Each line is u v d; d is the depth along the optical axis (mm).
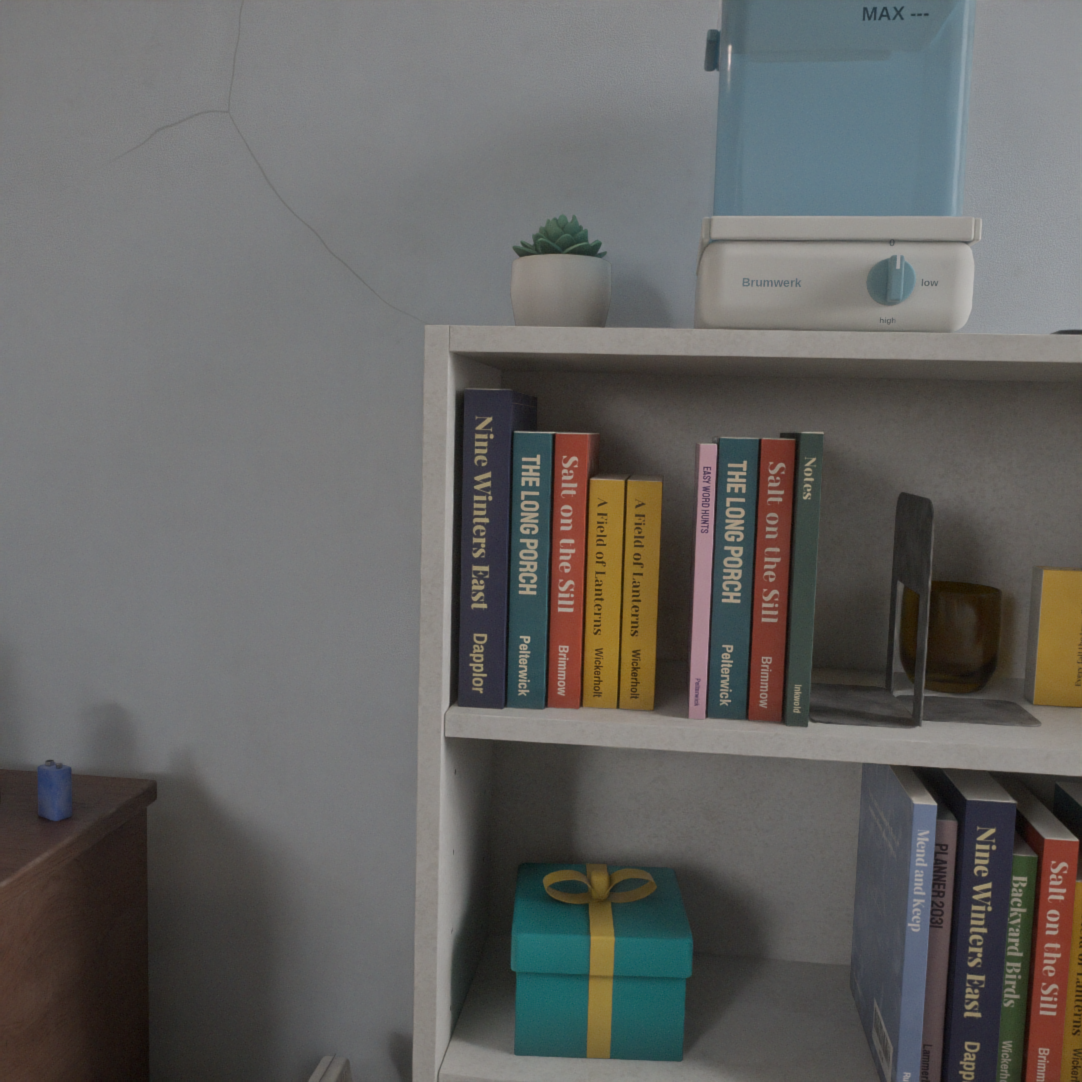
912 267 724
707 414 956
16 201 1056
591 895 877
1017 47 930
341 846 1079
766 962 987
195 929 1107
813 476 745
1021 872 768
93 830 927
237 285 1037
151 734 1093
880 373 865
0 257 1064
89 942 947
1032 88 932
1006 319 953
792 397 945
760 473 760
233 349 1043
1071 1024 777
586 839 1007
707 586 766
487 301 1008
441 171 1002
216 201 1031
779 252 747
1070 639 835
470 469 774
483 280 1007
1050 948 767
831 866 980
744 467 761
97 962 962
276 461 1049
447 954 827
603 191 985
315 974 1095
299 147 1016
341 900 1084
